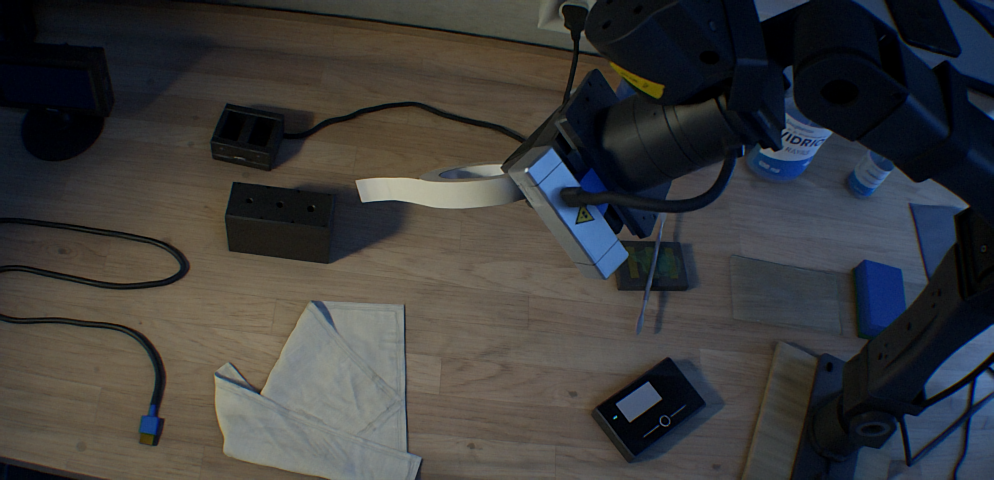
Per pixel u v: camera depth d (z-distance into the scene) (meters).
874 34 0.458
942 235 1.102
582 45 1.074
